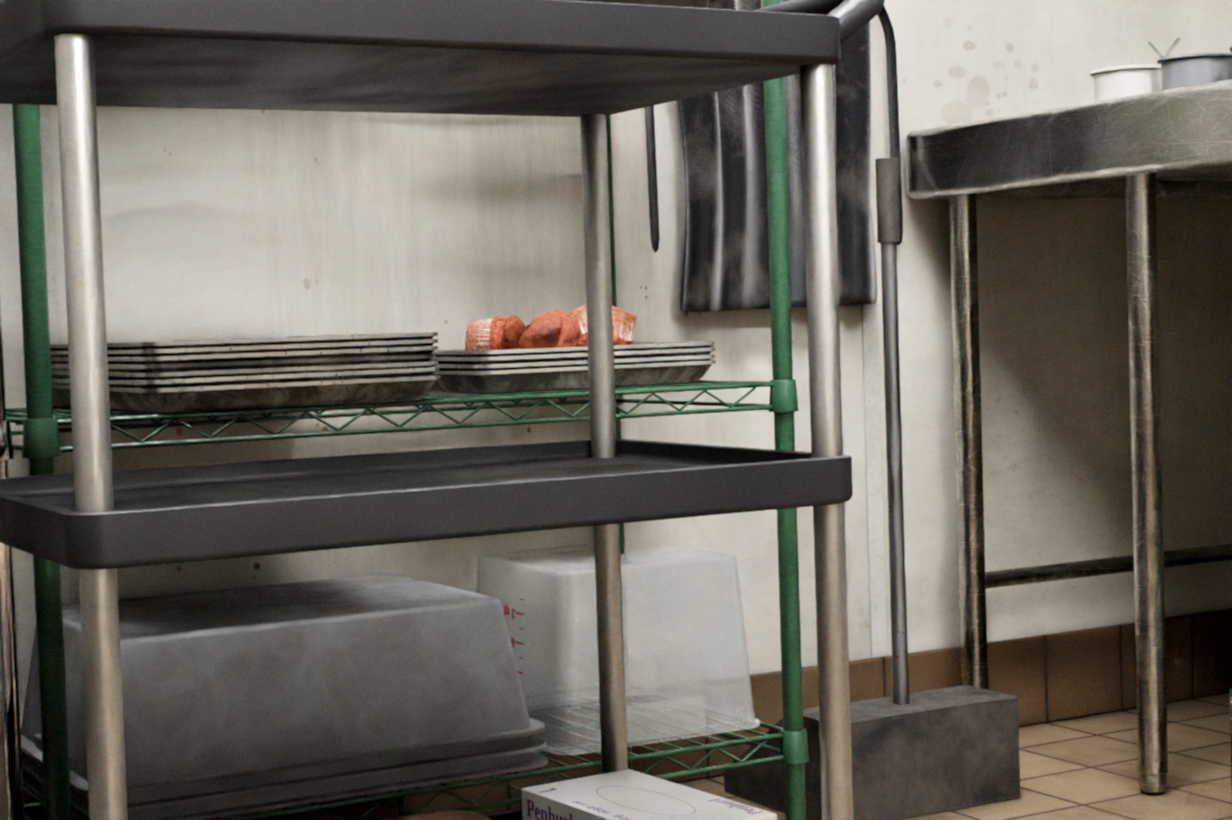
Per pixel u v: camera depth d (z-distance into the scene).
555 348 2.354
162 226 2.486
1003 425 3.142
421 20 1.501
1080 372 3.216
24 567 2.413
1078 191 3.124
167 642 2.087
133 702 2.062
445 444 2.678
